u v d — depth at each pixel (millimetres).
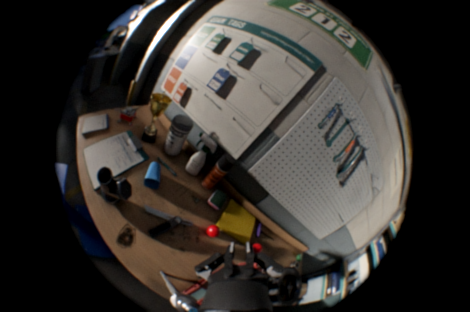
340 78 265
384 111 158
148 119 577
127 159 335
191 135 618
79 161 114
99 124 261
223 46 389
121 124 394
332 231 450
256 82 409
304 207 488
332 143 364
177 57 482
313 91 346
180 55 472
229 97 468
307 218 497
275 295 185
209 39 390
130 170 326
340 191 390
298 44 275
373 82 147
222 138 539
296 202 497
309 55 280
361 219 346
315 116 365
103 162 229
